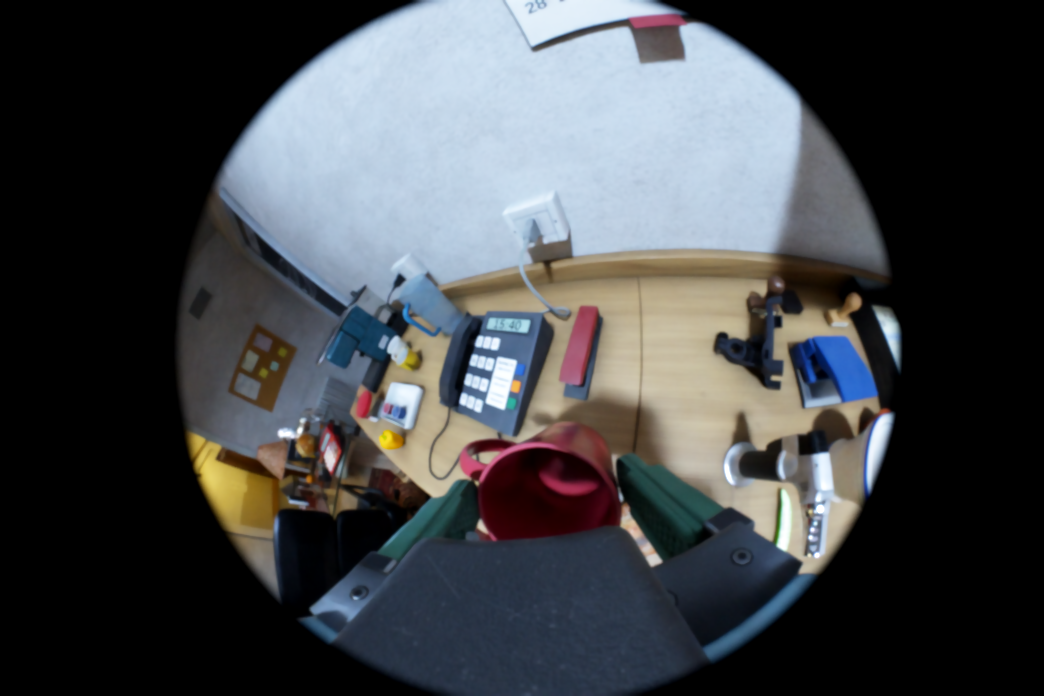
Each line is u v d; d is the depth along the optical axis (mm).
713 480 165
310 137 131
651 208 258
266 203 244
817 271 146
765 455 107
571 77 115
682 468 193
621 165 213
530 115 172
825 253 123
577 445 97
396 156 231
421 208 348
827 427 93
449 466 327
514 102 156
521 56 93
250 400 781
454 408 369
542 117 173
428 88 126
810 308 166
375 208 347
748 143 98
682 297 306
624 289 367
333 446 735
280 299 1125
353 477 1668
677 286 320
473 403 337
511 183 281
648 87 101
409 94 128
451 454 339
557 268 410
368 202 328
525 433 307
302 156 163
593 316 309
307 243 478
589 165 227
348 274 661
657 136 156
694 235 266
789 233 156
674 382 251
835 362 86
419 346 569
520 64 104
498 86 134
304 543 212
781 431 141
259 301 892
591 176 243
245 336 767
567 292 423
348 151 197
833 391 99
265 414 928
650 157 186
